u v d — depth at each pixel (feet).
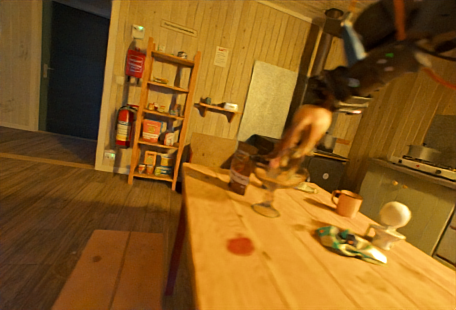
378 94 10.139
